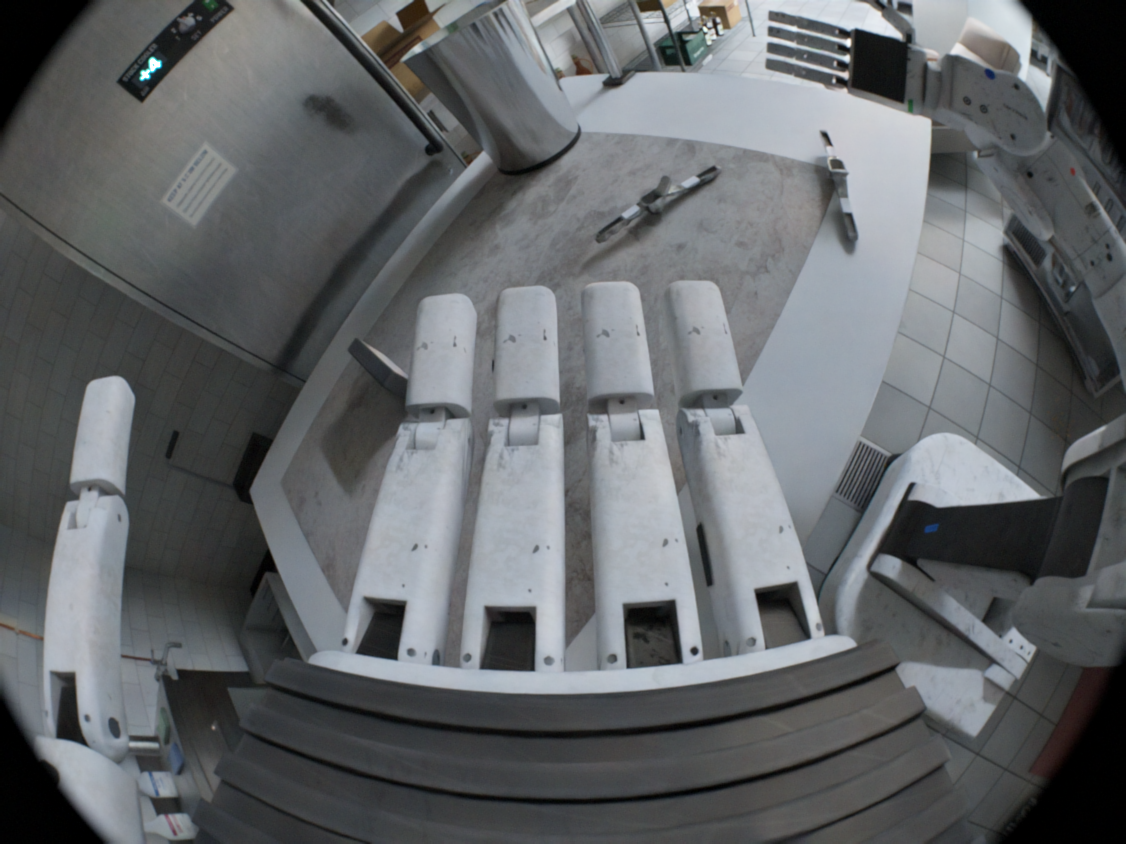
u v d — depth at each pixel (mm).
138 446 1096
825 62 236
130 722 571
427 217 800
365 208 813
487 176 760
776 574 52
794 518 322
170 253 524
